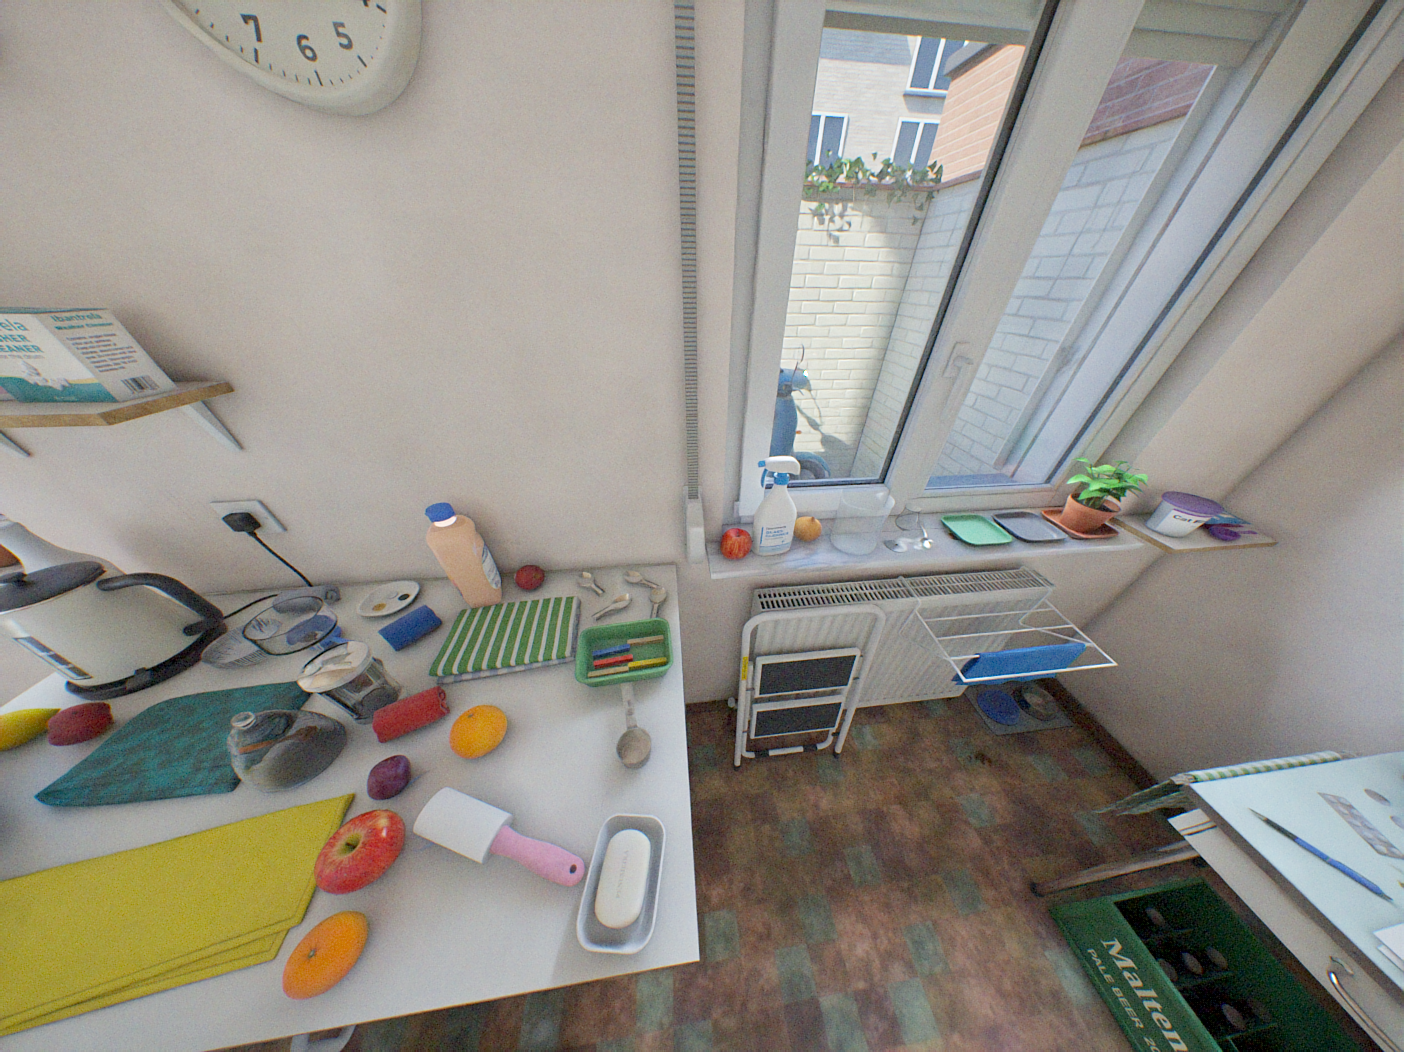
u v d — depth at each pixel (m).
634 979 0.919
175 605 0.689
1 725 0.545
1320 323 0.747
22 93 0.396
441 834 0.446
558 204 0.501
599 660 0.691
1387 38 0.546
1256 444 0.935
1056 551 0.916
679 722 0.613
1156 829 1.188
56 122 0.410
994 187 0.604
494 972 0.391
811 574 1.046
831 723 1.220
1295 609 0.941
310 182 0.461
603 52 0.425
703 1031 0.857
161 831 0.484
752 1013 0.879
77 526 0.703
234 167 0.446
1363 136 0.599
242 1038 0.355
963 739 1.412
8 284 0.486
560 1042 0.842
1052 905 1.039
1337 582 0.879
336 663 0.541
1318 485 0.896
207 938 0.404
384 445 0.676
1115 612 1.330
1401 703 0.809
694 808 1.215
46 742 0.572
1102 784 1.292
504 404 0.656
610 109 0.453
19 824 0.488
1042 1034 0.861
